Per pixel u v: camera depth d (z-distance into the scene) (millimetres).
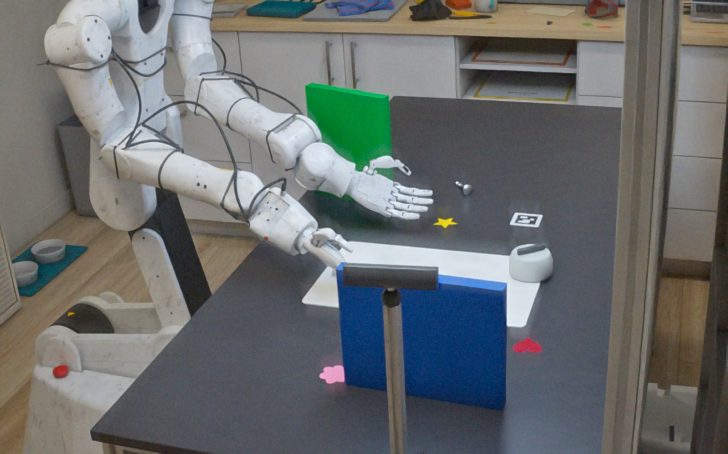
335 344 1779
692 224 3415
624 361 1238
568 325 1790
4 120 3922
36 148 4147
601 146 2580
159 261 2344
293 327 1840
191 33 2315
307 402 1621
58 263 3931
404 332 1575
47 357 2519
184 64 2317
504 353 1538
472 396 1578
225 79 2331
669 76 1286
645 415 2723
